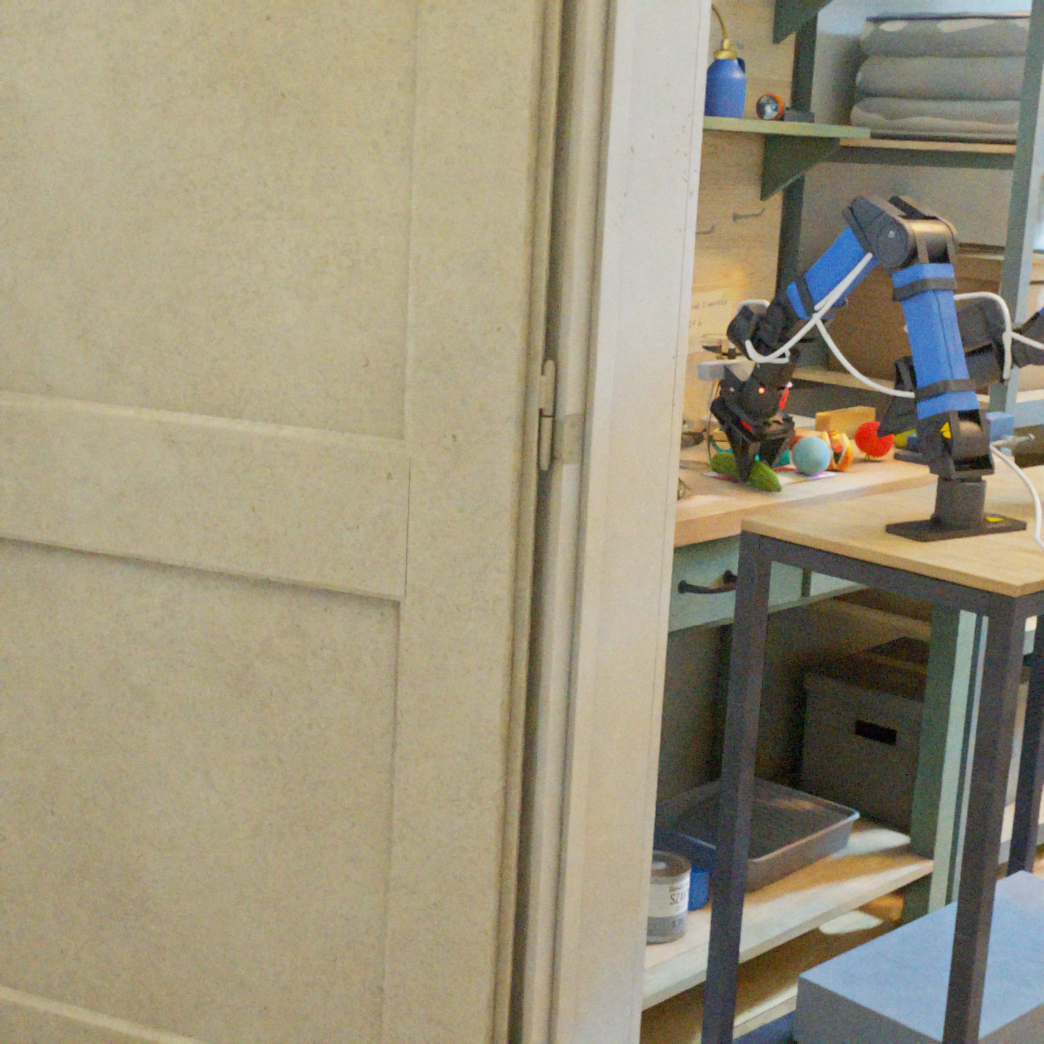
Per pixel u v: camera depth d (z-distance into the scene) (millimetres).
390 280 1918
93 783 2206
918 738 3334
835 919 3208
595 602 1968
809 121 3086
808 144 3131
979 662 3141
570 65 1848
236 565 2046
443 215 1864
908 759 3354
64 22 2020
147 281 2040
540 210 1851
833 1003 2398
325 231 1938
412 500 1940
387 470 1946
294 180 1941
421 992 2053
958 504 2221
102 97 2019
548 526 1947
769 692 3608
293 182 1942
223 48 1946
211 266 2003
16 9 2043
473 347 1878
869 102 3254
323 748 2062
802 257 3410
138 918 2217
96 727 2188
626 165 1889
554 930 2046
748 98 3141
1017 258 2989
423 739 1990
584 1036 2126
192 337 2030
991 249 3412
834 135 3041
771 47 3160
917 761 3342
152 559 2093
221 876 2154
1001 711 2021
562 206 1881
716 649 3448
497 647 1932
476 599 1932
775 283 3363
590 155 1846
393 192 1897
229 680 2097
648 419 1995
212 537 2052
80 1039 2273
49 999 2299
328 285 1949
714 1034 2411
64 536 2136
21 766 2246
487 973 2014
